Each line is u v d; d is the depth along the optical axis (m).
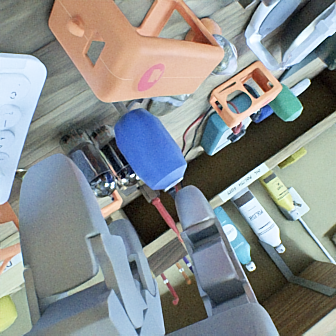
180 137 0.444
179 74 0.133
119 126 0.177
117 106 0.189
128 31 0.096
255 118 0.429
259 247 0.694
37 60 0.130
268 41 0.313
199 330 0.119
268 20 0.229
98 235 0.075
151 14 0.155
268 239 0.609
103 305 0.063
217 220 0.173
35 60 0.128
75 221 0.077
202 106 0.373
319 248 0.695
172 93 0.146
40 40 0.129
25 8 0.112
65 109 0.188
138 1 0.145
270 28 0.246
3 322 0.335
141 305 0.078
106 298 0.064
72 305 0.069
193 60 0.129
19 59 0.123
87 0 0.102
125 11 0.146
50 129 0.198
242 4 0.175
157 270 0.597
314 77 0.791
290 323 0.516
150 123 0.173
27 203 0.084
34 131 0.188
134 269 0.189
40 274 0.075
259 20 0.226
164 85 0.133
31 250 0.078
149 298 0.164
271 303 0.629
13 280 0.335
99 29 0.102
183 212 0.182
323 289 0.541
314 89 0.791
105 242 0.075
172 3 0.157
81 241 0.074
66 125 0.206
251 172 0.582
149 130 0.172
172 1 0.156
